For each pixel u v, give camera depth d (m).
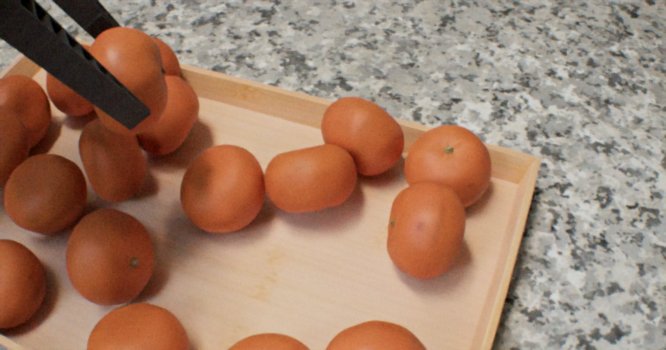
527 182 0.392
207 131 0.450
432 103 0.484
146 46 0.302
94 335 0.301
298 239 0.387
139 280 0.340
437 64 0.517
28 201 0.361
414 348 0.289
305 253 0.380
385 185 0.416
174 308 0.354
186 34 0.547
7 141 0.375
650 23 0.570
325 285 0.365
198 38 0.542
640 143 0.457
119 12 0.574
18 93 0.412
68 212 0.371
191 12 0.570
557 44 0.540
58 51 0.252
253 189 0.367
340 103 0.395
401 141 0.397
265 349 0.297
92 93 0.274
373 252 0.381
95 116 0.462
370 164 0.394
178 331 0.308
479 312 0.352
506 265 0.350
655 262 0.384
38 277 0.339
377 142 0.385
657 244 0.393
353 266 0.374
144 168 0.388
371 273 0.371
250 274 0.370
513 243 0.360
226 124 0.455
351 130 0.385
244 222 0.373
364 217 0.398
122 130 0.308
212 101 0.471
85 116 0.462
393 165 0.428
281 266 0.374
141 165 0.384
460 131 0.389
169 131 0.402
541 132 0.464
